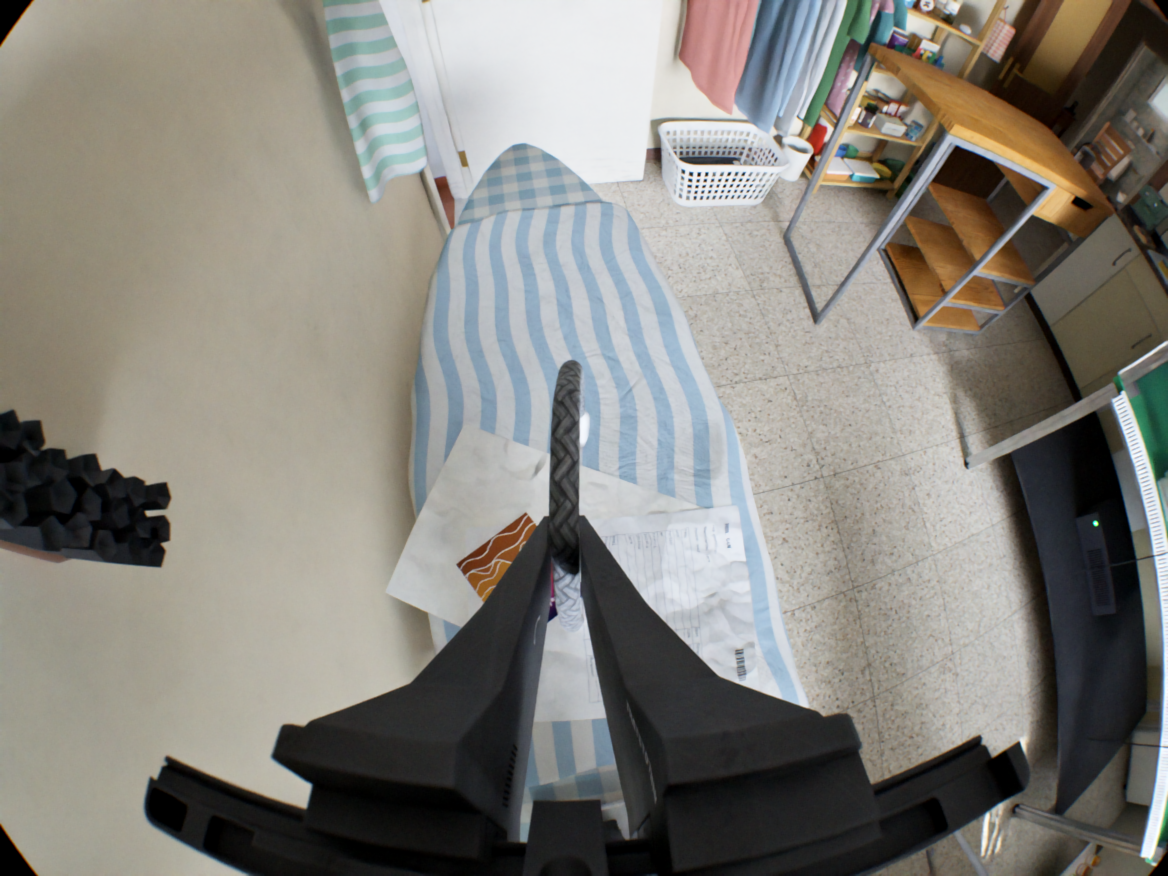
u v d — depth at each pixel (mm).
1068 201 750
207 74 165
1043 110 1237
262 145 257
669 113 1685
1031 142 737
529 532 448
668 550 443
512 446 482
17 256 64
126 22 75
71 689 71
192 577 169
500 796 60
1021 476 1131
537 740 374
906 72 763
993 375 1547
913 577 1249
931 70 818
